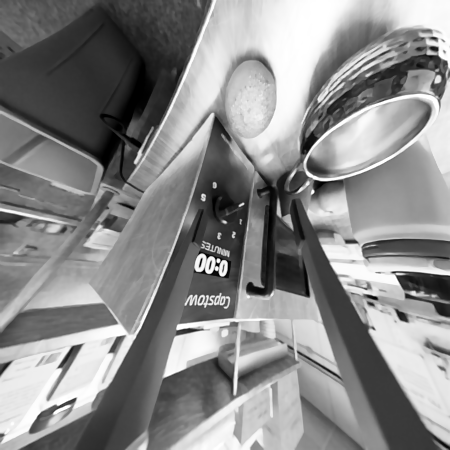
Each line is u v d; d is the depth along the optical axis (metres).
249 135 0.230
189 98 0.234
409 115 0.180
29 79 0.616
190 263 0.090
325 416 3.598
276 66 0.192
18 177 1.673
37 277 0.448
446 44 0.142
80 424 0.673
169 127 0.281
